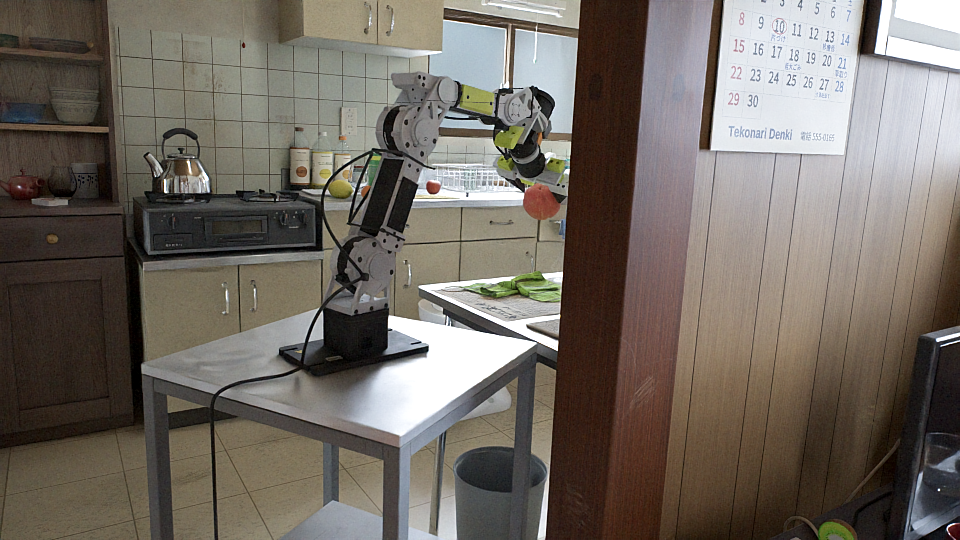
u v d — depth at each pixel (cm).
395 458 79.6
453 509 191.3
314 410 84.9
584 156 97.9
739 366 112.0
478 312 137.3
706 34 92.6
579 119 98.3
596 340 98.3
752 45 98.0
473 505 153.4
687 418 107.0
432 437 86.3
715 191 100.7
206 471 206.8
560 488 108.0
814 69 106.9
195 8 256.9
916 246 137.6
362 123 300.6
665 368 100.6
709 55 94.8
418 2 271.1
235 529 177.6
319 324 122.7
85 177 235.1
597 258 97.0
